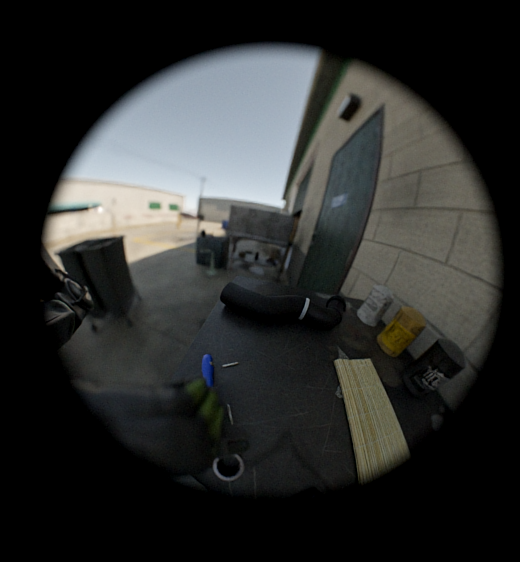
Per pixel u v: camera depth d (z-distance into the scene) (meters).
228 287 0.275
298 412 0.105
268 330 0.258
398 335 0.192
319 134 1.686
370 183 0.502
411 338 0.162
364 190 0.568
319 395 0.131
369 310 0.325
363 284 0.547
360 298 0.548
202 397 0.059
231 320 0.259
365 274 0.548
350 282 0.664
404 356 0.190
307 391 0.138
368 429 0.058
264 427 0.081
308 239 1.727
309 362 0.194
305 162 3.166
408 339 0.167
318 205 1.494
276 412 0.103
